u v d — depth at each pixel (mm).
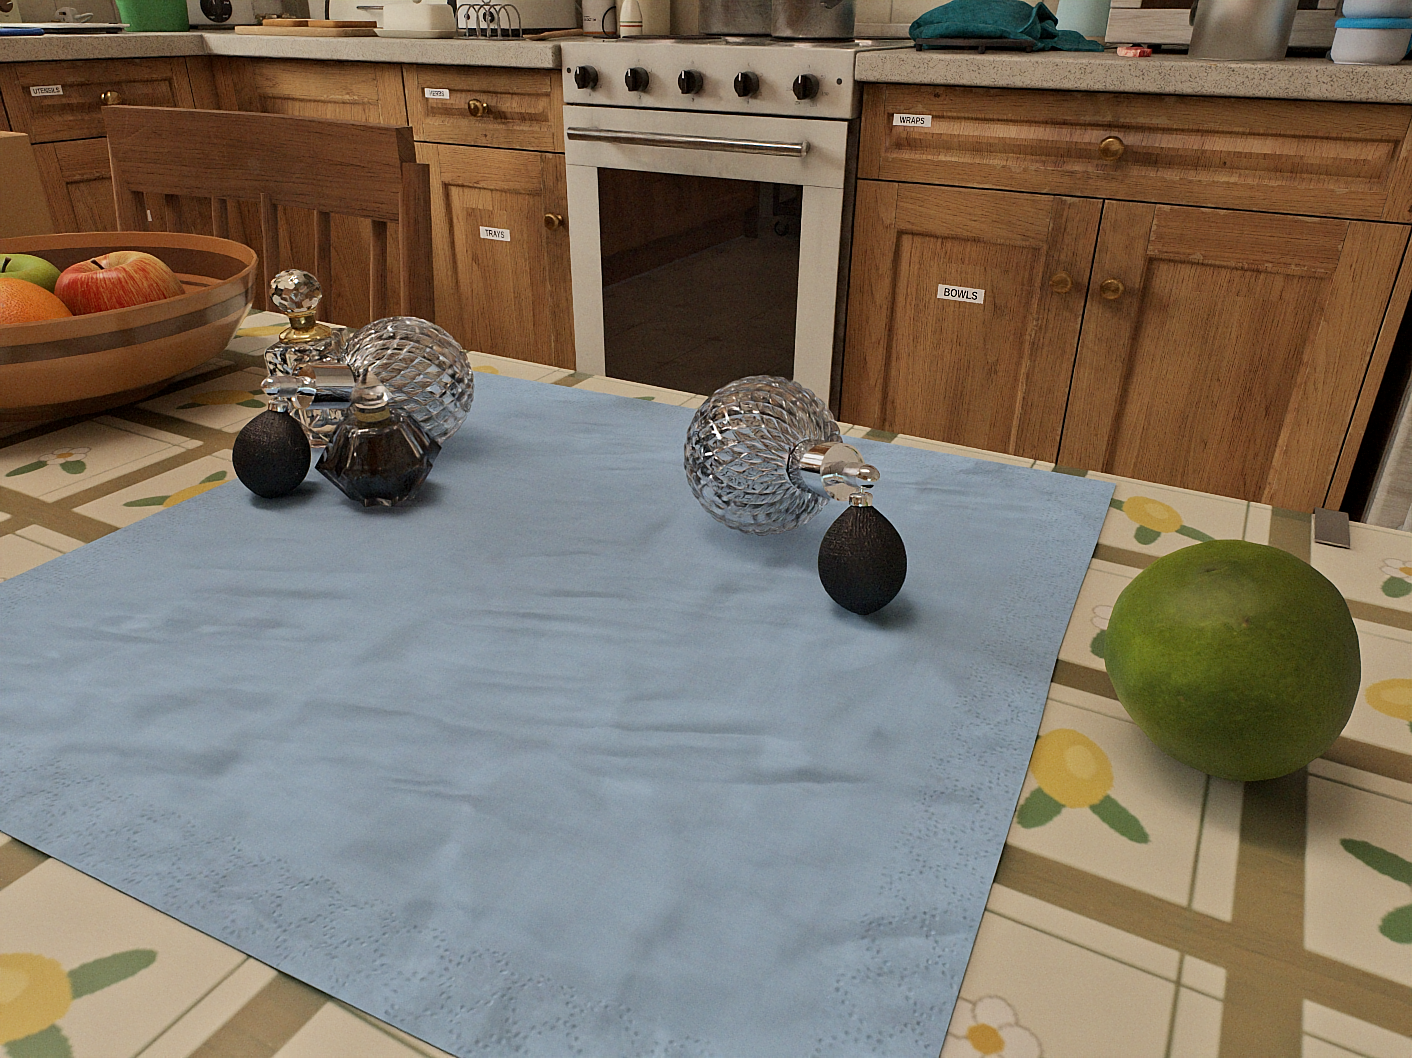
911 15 2044
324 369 486
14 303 551
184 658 369
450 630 387
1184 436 1550
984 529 467
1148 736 310
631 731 334
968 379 1678
